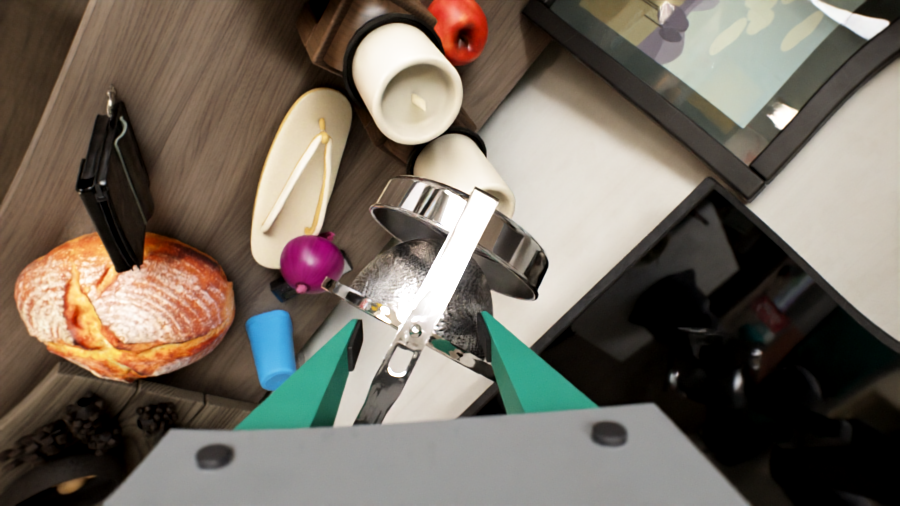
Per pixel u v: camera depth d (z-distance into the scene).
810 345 0.312
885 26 0.376
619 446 0.081
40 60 0.849
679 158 0.487
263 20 0.466
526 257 0.218
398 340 0.190
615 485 0.071
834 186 0.380
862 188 0.365
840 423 0.288
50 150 0.452
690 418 0.354
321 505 0.069
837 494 0.281
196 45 0.454
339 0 0.400
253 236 0.583
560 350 0.445
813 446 0.293
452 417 0.588
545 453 0.080
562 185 0.577
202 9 0.436
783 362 0.321
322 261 0.568
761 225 0.360
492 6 0.553
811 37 0.402
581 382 0.422
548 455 0.080
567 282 0.533
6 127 0.897
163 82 0.462
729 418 0.335
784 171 0.414
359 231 0.690
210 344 0.602
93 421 0.597
